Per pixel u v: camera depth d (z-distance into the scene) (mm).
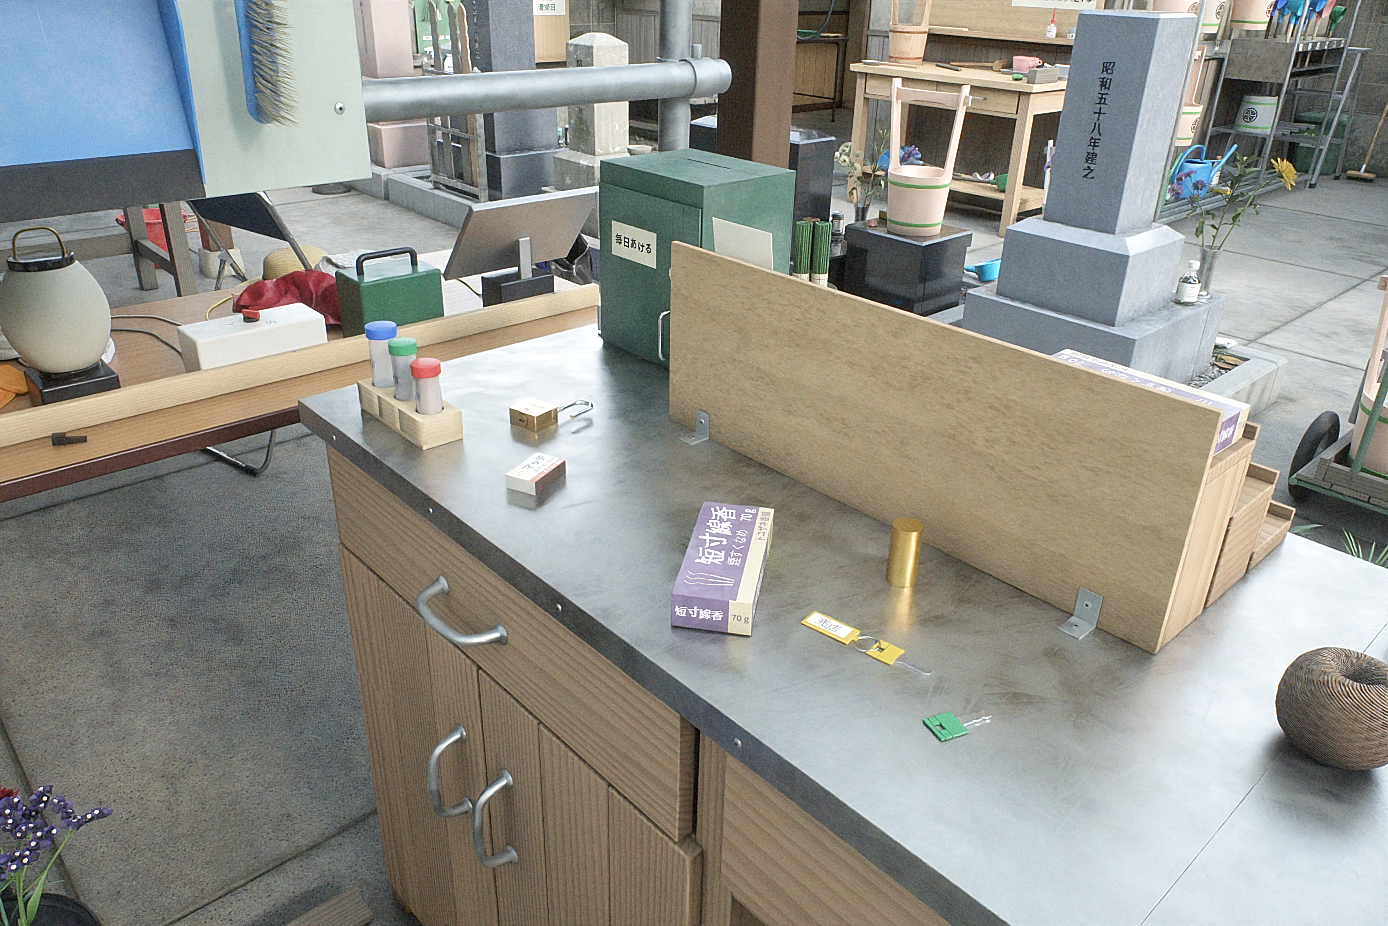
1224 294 4675
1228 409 769
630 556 919
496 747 1069
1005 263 3208
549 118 5340
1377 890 605
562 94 1325
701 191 1195
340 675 2067
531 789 1031
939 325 872
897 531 866
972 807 656
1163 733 725
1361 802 670
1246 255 5330
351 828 1710
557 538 944
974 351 853
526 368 1326
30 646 2125
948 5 5959
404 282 1710
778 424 1057
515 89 1276
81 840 1672
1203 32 5516
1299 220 6120
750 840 758
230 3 1014
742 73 1875
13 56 867
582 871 995
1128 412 767
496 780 1061
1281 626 848
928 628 832
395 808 1391
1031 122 5277
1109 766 693
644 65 1418
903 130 6342
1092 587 832
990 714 735
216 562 2431
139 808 1737
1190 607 831
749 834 756
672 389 1173
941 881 610
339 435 1147
